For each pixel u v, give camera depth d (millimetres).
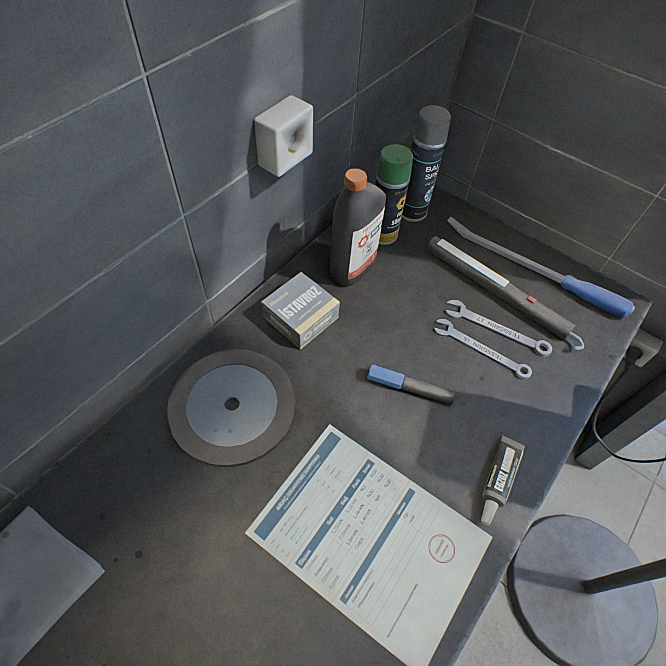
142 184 631
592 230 1264
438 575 706
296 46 716
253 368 868
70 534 714
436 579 703
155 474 767
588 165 1165
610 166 1134
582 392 880
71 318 661
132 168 606
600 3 950
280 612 673
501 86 1173
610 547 1528
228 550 712
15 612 653
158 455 783
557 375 896
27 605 659
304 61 747
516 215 1378
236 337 909
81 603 668
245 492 758
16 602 660
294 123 735
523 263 1026
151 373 881
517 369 890
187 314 869
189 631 656
